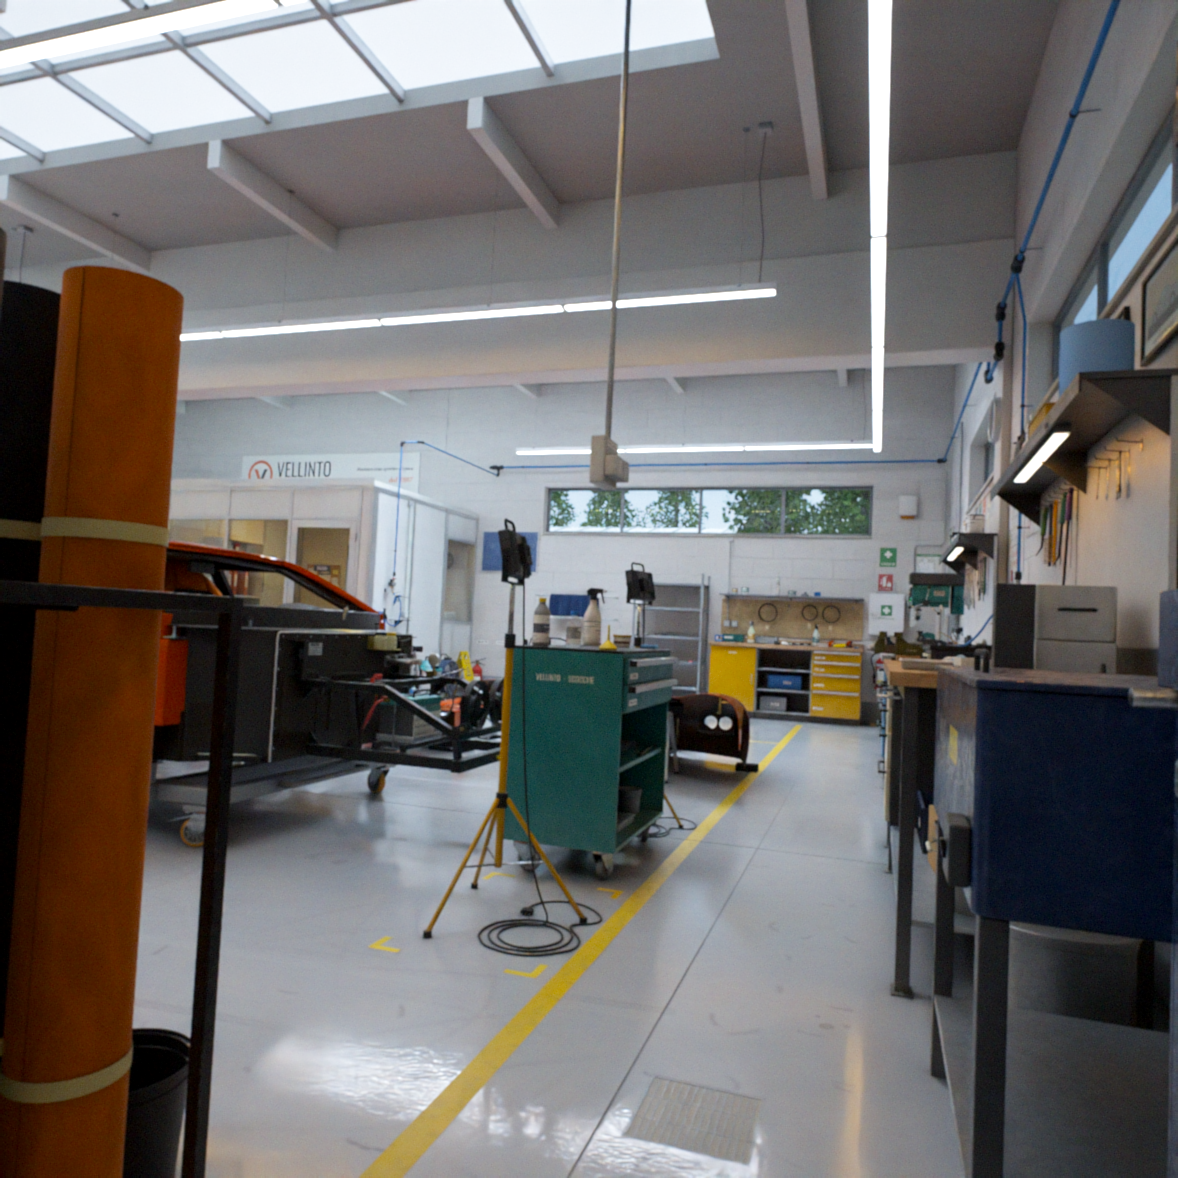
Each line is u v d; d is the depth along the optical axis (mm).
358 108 5867
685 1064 1949
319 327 6750
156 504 1162
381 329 7278
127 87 5883
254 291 7829
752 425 11182
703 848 3926
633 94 5471
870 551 10634
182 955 2426
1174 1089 1007
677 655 11317
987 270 5808
